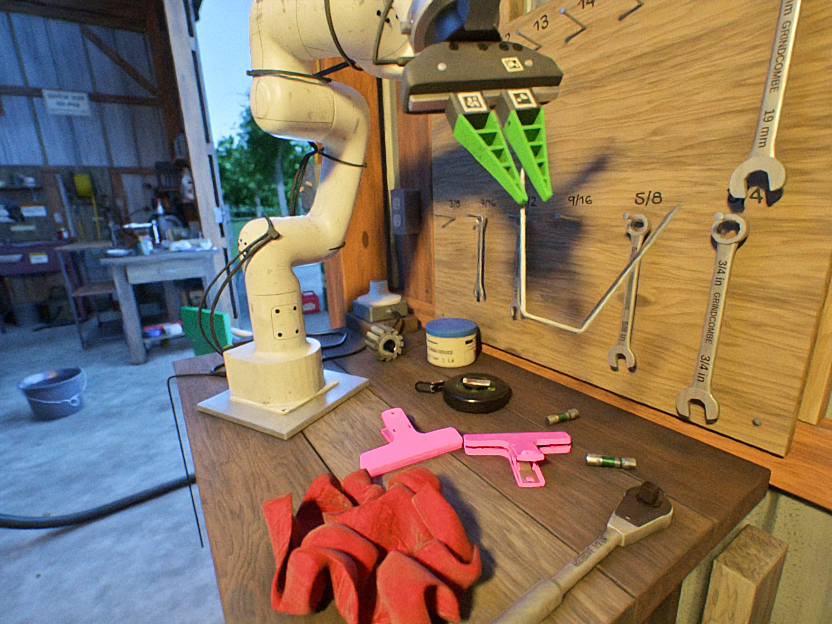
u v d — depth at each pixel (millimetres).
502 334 795
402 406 647
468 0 291
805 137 392
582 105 576
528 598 308
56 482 1861
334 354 884
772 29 399
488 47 318
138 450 2089
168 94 5121
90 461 2010
